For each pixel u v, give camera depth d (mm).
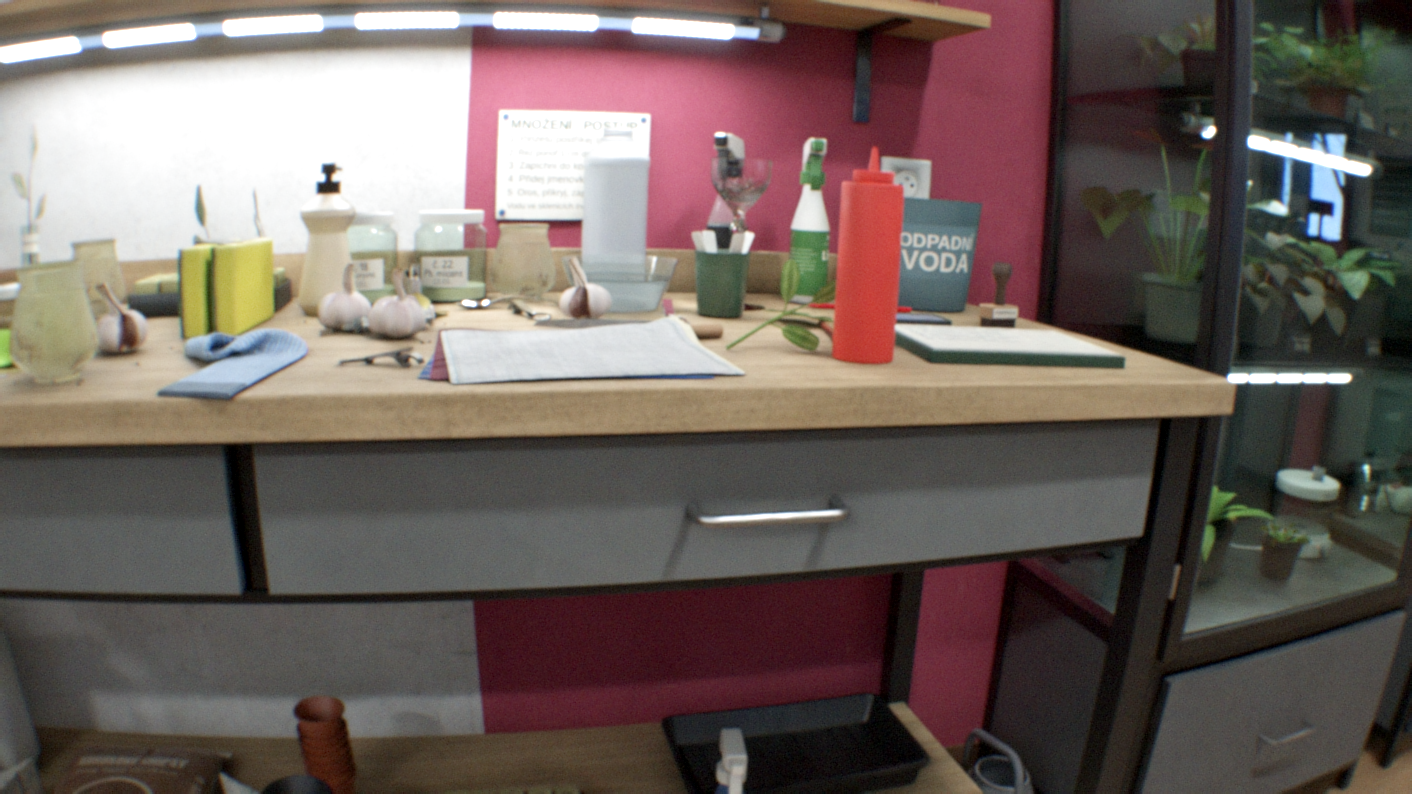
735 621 1488
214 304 824
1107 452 858
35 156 999
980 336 938
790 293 849
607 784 1271
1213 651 1267
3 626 1113
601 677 1442
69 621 1152
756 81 1301
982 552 839
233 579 645
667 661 1469
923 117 1388
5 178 988
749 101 1306
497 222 1241
